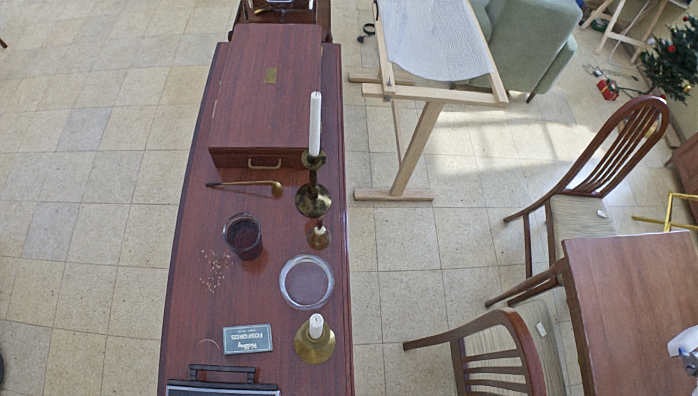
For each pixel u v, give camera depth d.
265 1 1.231
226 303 0.768
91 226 1.592
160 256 1.583
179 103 2.008
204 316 0.747
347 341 0.764
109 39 2.219
